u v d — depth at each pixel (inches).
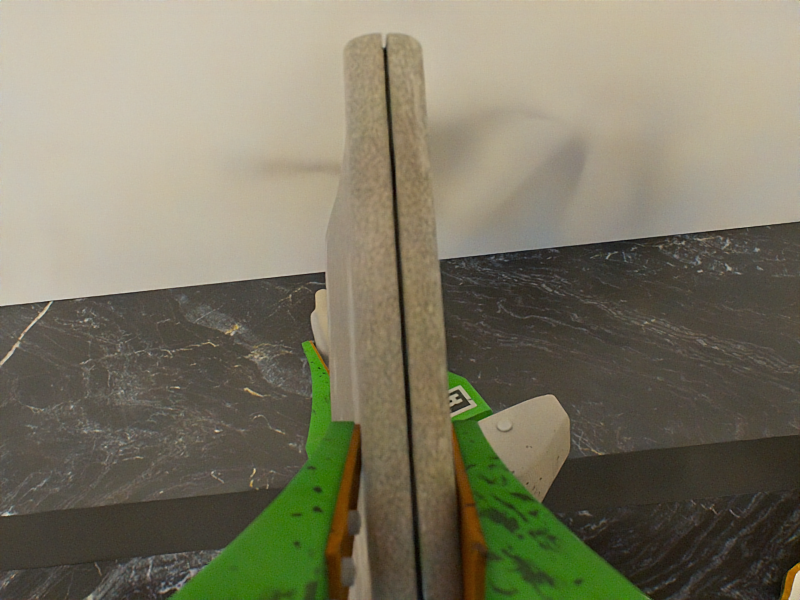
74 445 17.66
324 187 18.55
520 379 18.37
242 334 19.77
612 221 20.80
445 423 2.97
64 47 14.74
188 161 17.41
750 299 19.80
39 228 18.62
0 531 16.24
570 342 19.09
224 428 17.79
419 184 3.13
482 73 16.32
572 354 18.82
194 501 16.52
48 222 18.49
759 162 19.53
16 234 18.70
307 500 2.83
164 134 16.71
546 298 20.15
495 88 16.69
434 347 3.00
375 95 3.18
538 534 2.50
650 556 15.23
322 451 3.45
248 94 16.10
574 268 20.87
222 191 18.29
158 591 15.20
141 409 18.28
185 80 15.65
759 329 19.10
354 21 14.98
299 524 2.61
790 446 16.78
